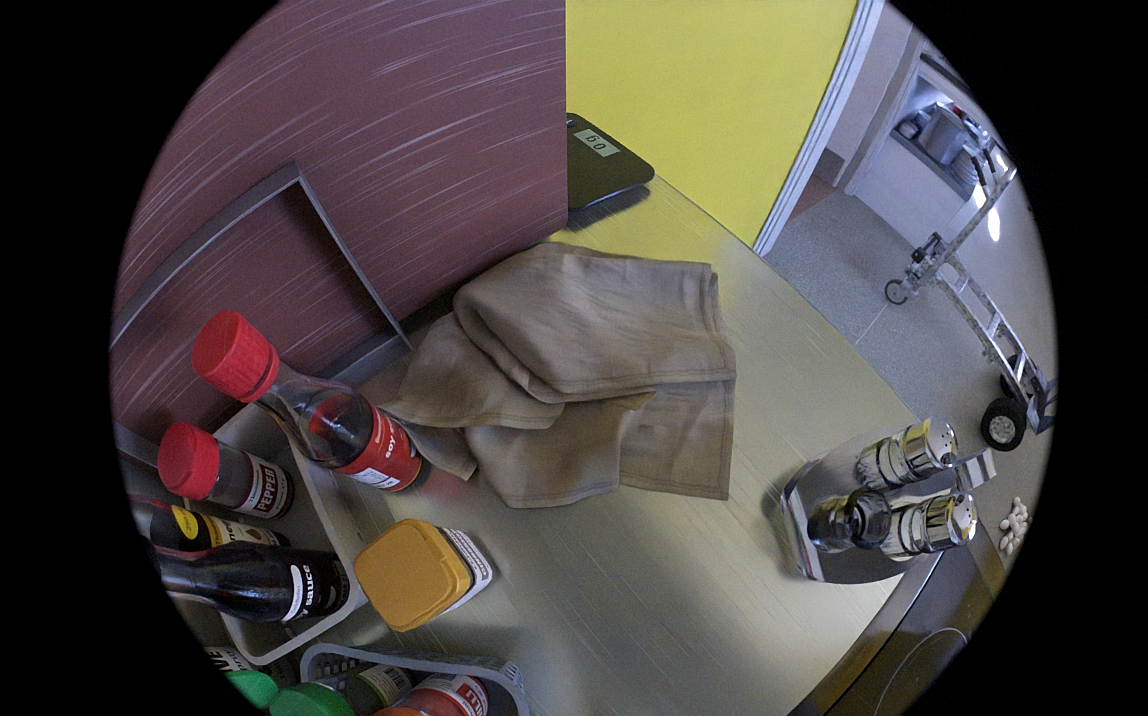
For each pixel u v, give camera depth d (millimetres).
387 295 275
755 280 345
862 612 213
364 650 175
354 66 140
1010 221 2075
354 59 137
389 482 226
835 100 833
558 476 256
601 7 351
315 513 241
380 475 211
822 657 200
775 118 776
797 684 193
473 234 287
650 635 216
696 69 520
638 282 323
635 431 277
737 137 751
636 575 234
